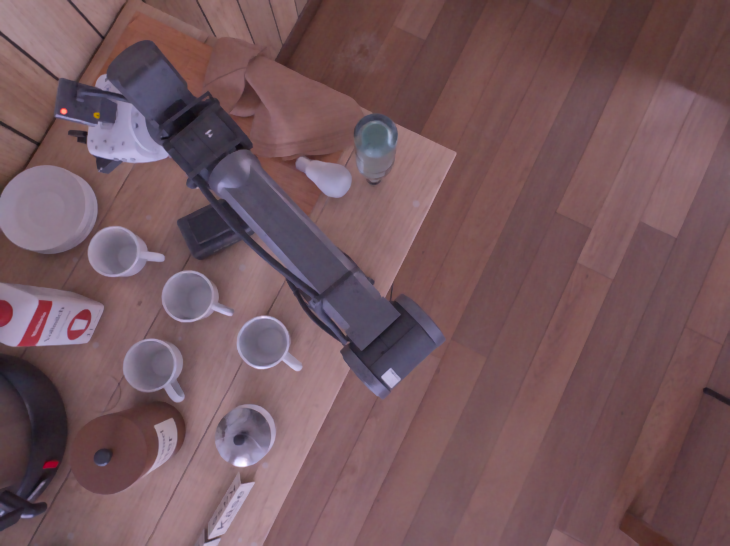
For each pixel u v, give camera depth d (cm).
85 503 83.0
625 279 168.0
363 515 158.5
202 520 82.6
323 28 179.7
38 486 77.8
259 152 89.1
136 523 82.6
